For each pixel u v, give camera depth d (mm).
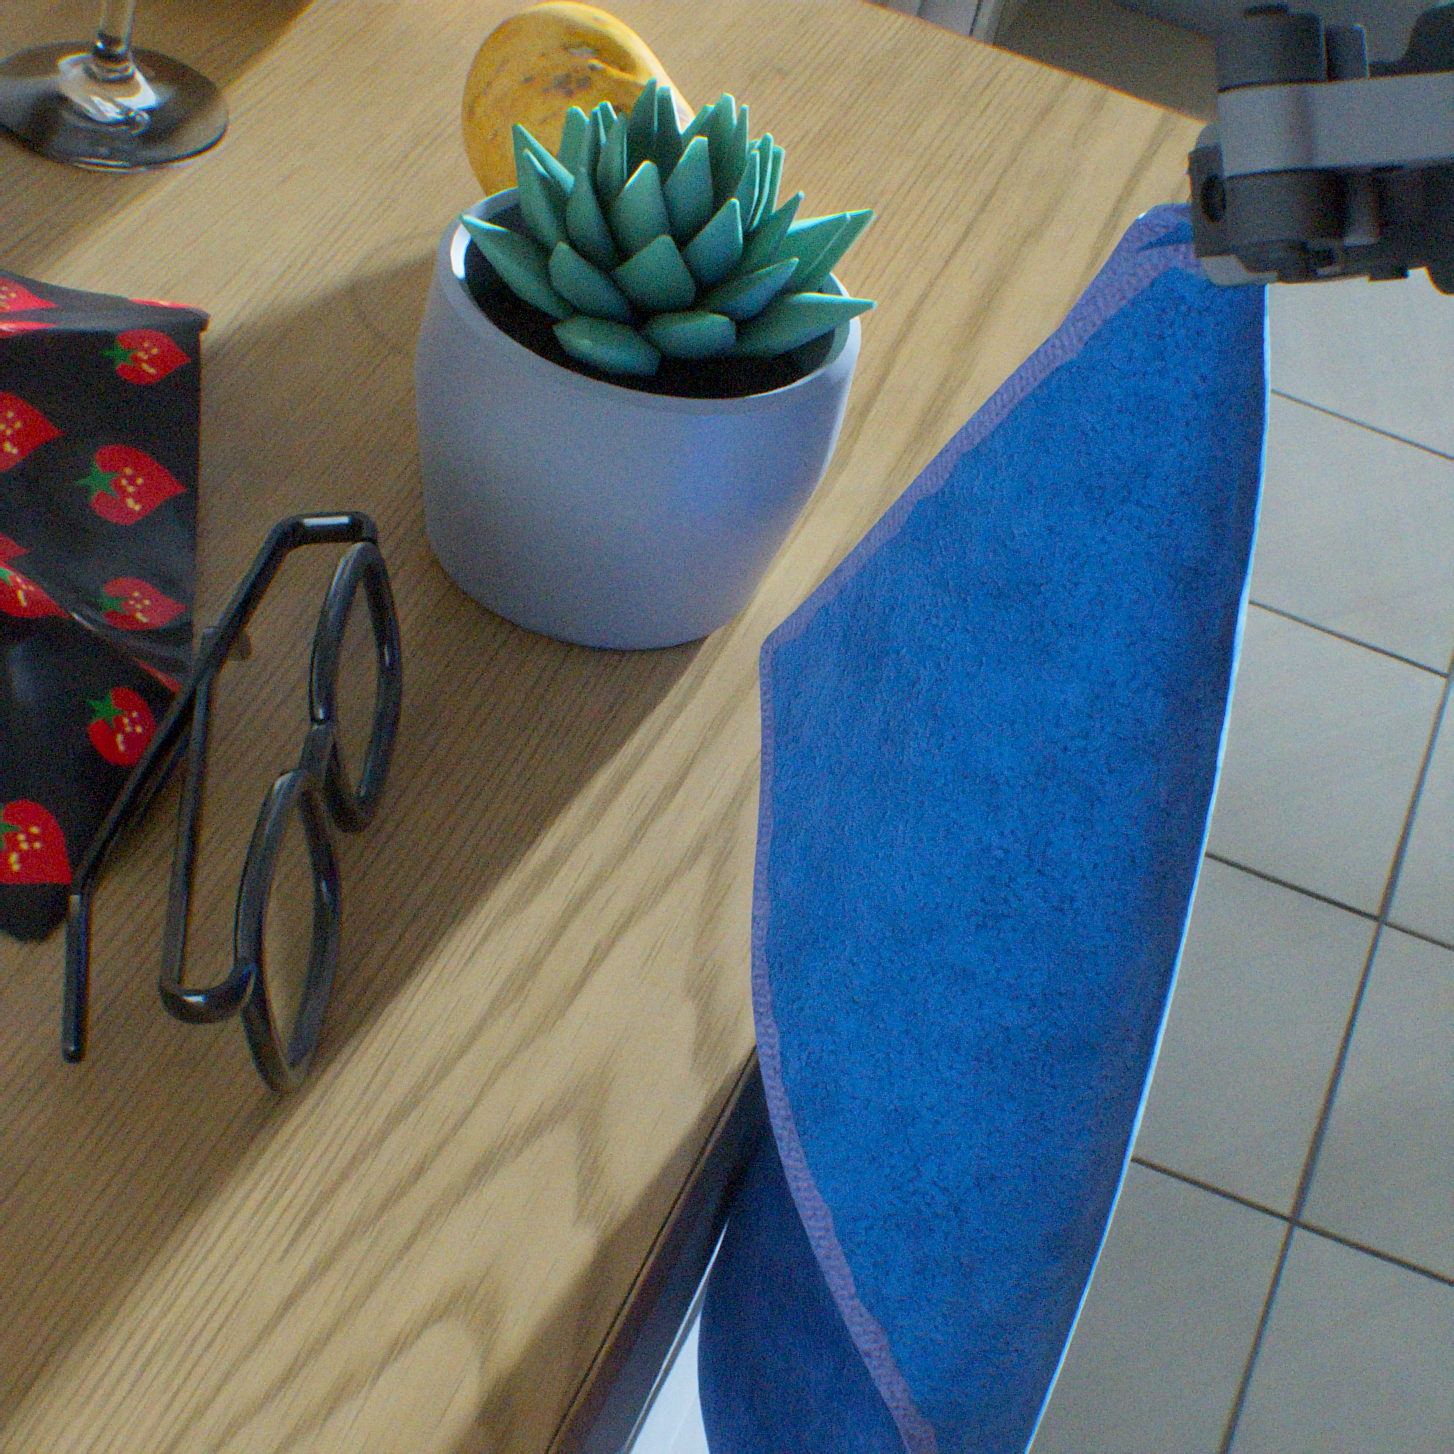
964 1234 526
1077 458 492
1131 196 867
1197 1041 2102
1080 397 490
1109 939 512
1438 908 2259
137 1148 542
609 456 631
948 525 514
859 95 878
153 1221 531
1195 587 494
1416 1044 2145
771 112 860
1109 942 512
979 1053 517
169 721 586
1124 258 489
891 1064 522
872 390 767
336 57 835
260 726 630
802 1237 609
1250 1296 1939
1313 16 365
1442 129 362
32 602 599
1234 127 367
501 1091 571
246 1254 530
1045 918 509
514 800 630
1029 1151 523
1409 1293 1969
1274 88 364
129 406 674
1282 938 2199
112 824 566
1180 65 3177
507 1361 525
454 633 665
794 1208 611
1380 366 2811
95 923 580
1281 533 2576
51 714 594
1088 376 489
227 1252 530
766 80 873
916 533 522
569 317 644
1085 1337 1887
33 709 593
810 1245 607
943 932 514
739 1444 634
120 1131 544
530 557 652
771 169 658
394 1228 541
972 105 887
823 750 541
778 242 642
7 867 579
